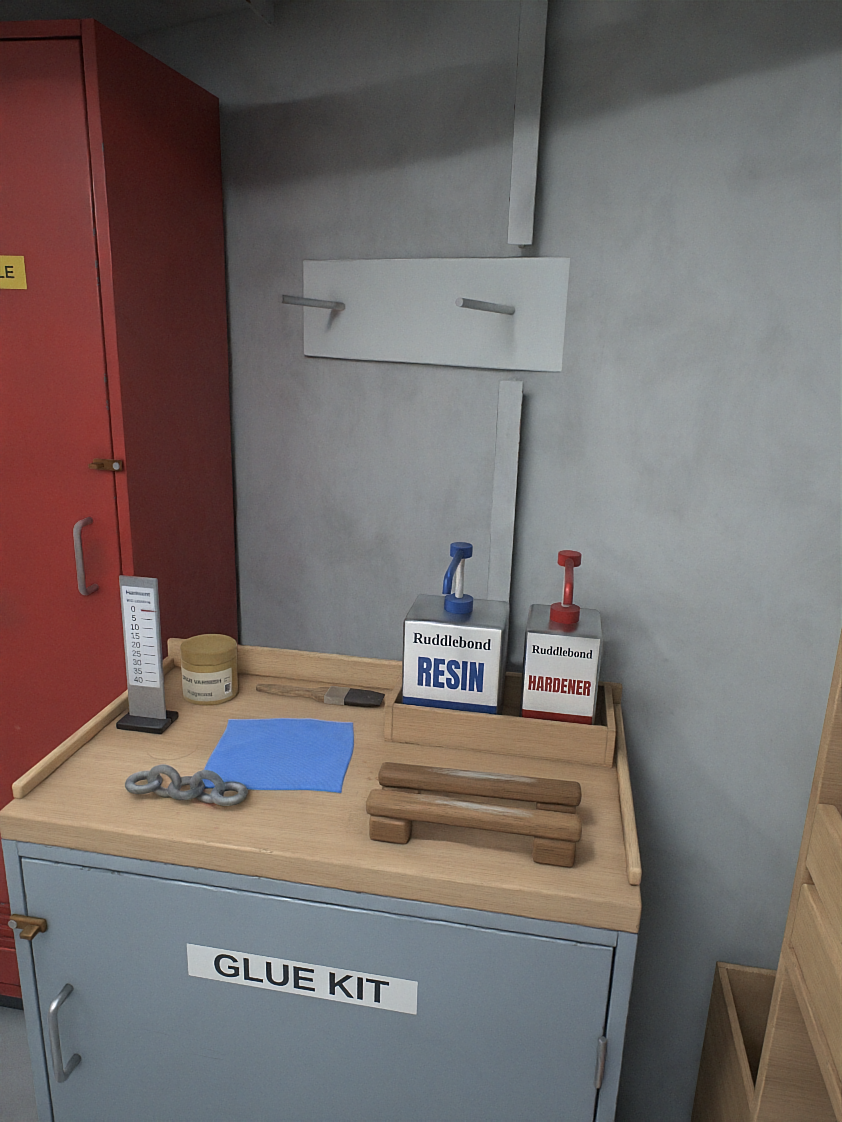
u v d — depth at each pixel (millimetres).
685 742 1303
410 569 1615
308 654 1421
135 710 1266
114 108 1242
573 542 1378
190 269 1527
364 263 1499
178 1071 1105
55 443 1368
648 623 1308
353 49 1433
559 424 1354
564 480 1368
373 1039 1029
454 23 1321
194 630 1669
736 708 1232
